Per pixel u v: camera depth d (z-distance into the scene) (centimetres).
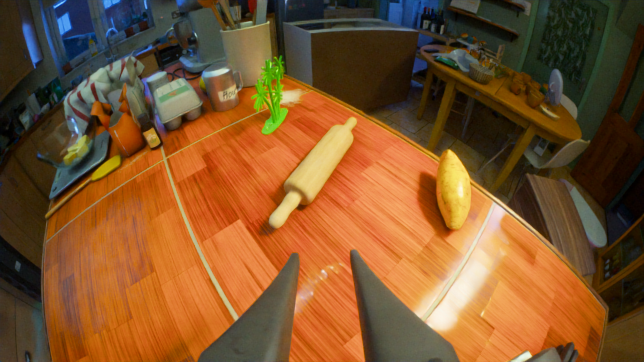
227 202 29.4
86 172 32.8
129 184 31.9
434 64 119.5
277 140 38.5
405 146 36.7
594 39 64.7
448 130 192.7
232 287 21.3
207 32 60.0
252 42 46.5
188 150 37.7
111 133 32.0
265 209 28.6
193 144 38.9
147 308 18.2
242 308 19.7
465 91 111.7
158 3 146.3
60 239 22.1
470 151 171.1
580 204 98.2
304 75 166.9
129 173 33.9
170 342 16.0
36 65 75.4
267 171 33.3
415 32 154.6
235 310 19.5
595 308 9.9
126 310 17.4
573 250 49.1
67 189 30.9
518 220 24.8
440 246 23.8
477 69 97.9
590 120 109.4
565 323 11.6
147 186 31.6
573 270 16.4
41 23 57.3
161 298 19.4
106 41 137.5
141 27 151.3
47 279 15.9
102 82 34.4
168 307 18.8
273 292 7.8
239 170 33.6
